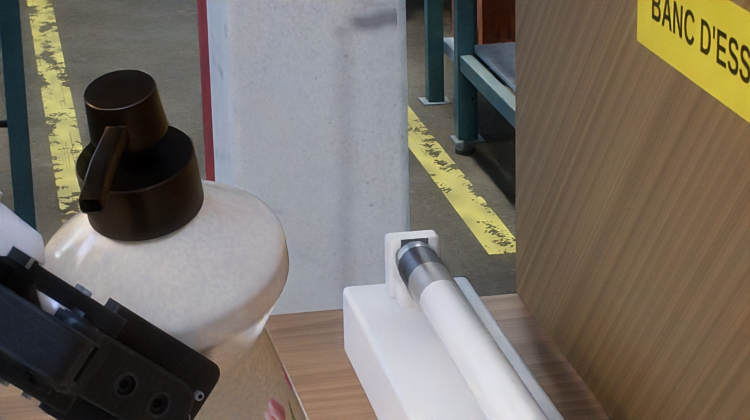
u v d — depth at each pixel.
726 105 0.975
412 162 4.767
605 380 1.216
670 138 1.062
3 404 1.255
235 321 0.537
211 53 1.935
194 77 5.562
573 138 1.243
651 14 1.075
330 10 1.811
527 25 1.329
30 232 0.476
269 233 0.554
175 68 5.661
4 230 0.468
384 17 1.822
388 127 1.853
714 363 1.023
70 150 4.927
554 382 1.267
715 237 1.006
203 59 2.053
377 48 1.829
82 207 0.501
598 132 1.190
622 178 1.150
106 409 0.511
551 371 1.284
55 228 4.372
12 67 3.943
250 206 0.560
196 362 0.532
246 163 1.839
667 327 1.092
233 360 0.555
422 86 5.416
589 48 1.194
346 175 1.860
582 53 1.209
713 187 1.003
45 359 0.456
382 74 1.837
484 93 4.527
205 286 0.535
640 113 1.109
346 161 1.856
